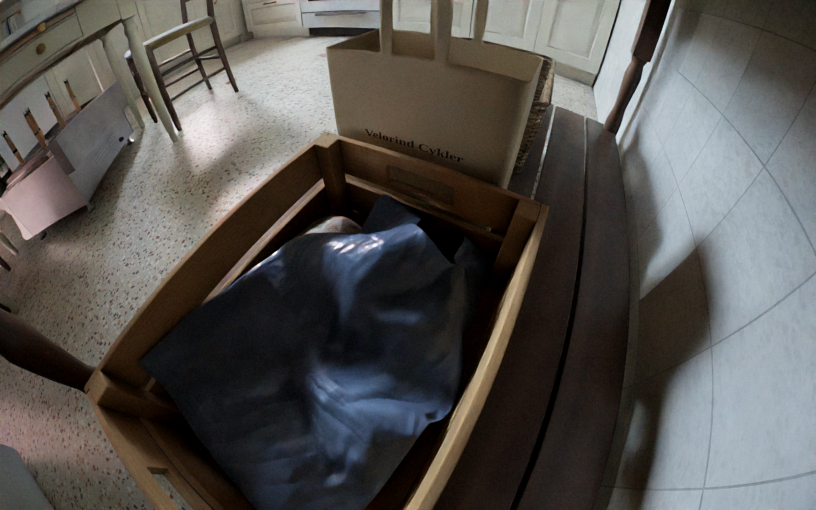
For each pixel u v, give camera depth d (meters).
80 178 0.607
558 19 1.265
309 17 1.876
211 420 0.196
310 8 1.803
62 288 0.468
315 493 0.176
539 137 0.663
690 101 0.354
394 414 0.202
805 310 0.090
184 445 0.196
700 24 0.299
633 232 0.515
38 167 0.426
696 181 0.315
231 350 0.251
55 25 0.250
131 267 0.556
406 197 0.438
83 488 0.178
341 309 0.269
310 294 0.293
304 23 1.934
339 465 0.189
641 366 0.317
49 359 0.124
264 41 2.122
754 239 0.175
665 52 0.475
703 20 0.286
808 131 0.098
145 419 0.178
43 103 0.724
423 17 1.599
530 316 0.366
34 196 0.459
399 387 0.246
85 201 0.638
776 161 0.148
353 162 0.372
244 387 0.237
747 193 0.196
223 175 0.799
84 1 0.302
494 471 0.244
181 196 0.736
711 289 0.230
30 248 0.533
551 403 0.298
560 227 0.472
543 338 0.346
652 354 0.304
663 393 0.243
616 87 0.933
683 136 0.374
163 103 0.824
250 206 0.286
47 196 0.505
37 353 0.109
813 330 0.076
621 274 0.412
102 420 0.115
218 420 0.198
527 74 0.344
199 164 0.843
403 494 0.219
